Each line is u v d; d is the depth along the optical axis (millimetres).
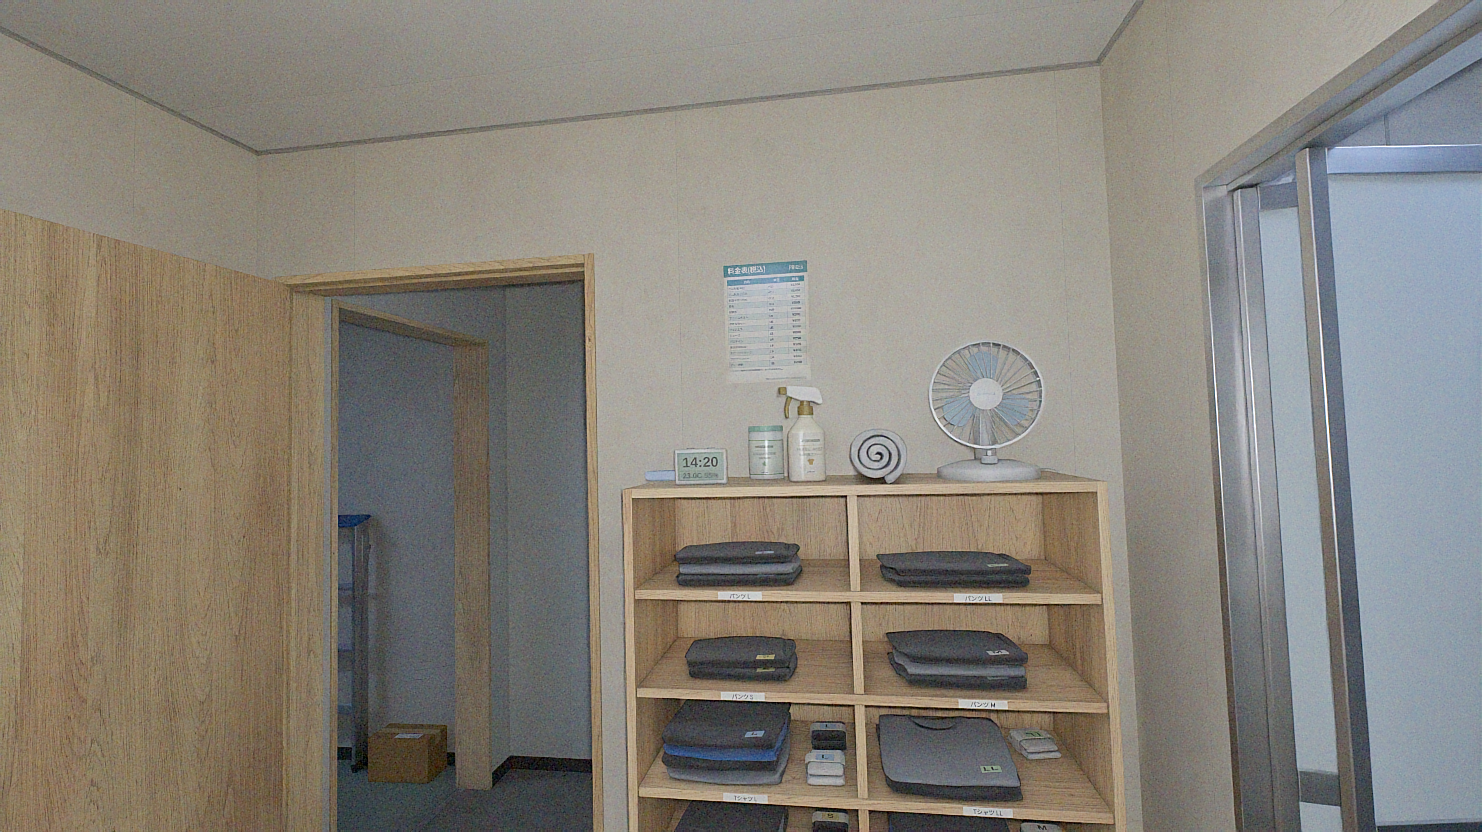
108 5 1249
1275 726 1045
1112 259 1502
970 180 1570
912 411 1566
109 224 1491
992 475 1262
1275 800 1051
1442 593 912
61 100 1407
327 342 2114
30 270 1253
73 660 1299
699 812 1421
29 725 1227
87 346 1342
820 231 1620
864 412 1583
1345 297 931
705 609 1615
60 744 1273
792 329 1618
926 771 1242
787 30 1384
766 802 1243
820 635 1569
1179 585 1251
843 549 1570
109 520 1370
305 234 1845
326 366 2106
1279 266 1074
